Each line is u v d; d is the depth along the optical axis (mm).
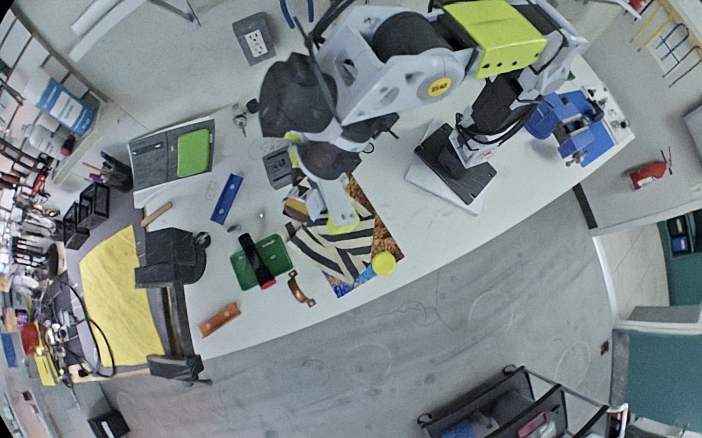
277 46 482
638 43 455
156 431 1041
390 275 492
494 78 269
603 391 1120
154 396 1133
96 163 430
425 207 524
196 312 466
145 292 463
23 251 276
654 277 1343
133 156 480
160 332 445
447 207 525
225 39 392
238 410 1172
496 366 1257
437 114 578
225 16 338
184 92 459
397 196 528
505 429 719
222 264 492
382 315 1339
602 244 1431
